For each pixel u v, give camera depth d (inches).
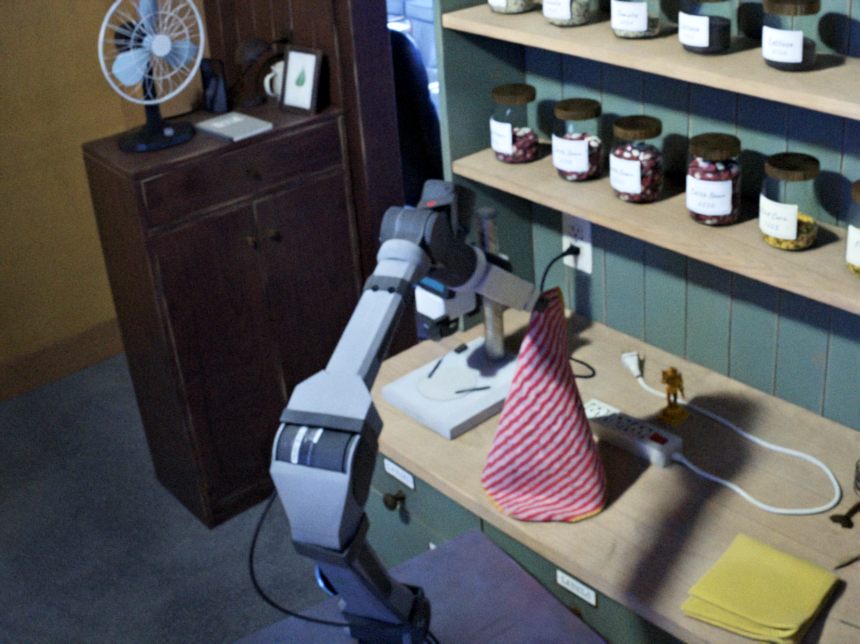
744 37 60.20
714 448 61.33
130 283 97.25
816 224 57.12
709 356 69.09
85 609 90.63
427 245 43.38
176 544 100.58
